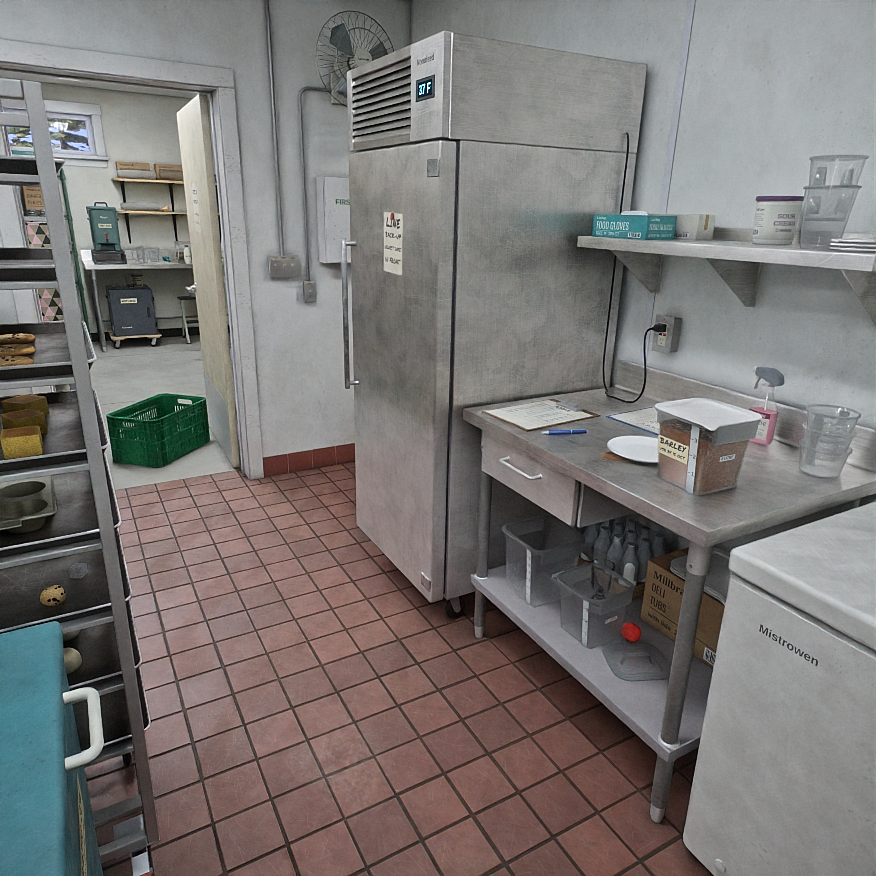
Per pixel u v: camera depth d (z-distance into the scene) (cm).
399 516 256.5
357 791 182.4
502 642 245.7
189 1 302.8
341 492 370.9
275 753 194.6
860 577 129.1
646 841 170.4
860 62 167.2
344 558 301.4
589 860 165.0
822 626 125.2
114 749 142.7
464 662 234.8
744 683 141.6
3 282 107.5
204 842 167.4
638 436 190.5
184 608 262.0
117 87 672.5
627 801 181.5
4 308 302.6
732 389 211.7
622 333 250.2
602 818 176.6
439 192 196.0
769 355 199.0
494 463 211.1
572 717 210.8
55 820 78.0
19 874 71.9
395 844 167.7
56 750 87.8
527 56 196.9
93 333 745.4
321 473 397.2
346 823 173.3
